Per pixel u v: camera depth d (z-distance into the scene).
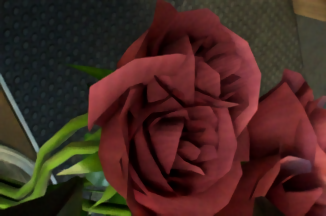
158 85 0.242
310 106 0.333
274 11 2.568
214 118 0.238
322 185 0.288
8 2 1.699
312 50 2.870
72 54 1.901
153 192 0.252
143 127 0.234
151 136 0.237
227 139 0.243
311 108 0.332
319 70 2.964
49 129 1.921
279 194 0.272
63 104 1.932
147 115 0.230
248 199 0.268
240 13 2.416
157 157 0.234
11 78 1.774
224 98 0.250
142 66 0.233
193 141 0.240
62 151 0.295
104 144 0.242
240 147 0.262
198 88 0.246
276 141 0.325
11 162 0.379
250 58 0.270
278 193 0.272
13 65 1.766
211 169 0.239
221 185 0.253
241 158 0.258
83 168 0.255
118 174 0.235
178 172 0.250
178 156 0.229
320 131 0.331
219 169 0.243
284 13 2.622
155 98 0.245
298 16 2.712
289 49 2.724
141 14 2.054
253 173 0.276
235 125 0.262
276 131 0.326
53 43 1.841
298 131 0.322
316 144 0.326
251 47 2.527
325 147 0.331
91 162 0.255
